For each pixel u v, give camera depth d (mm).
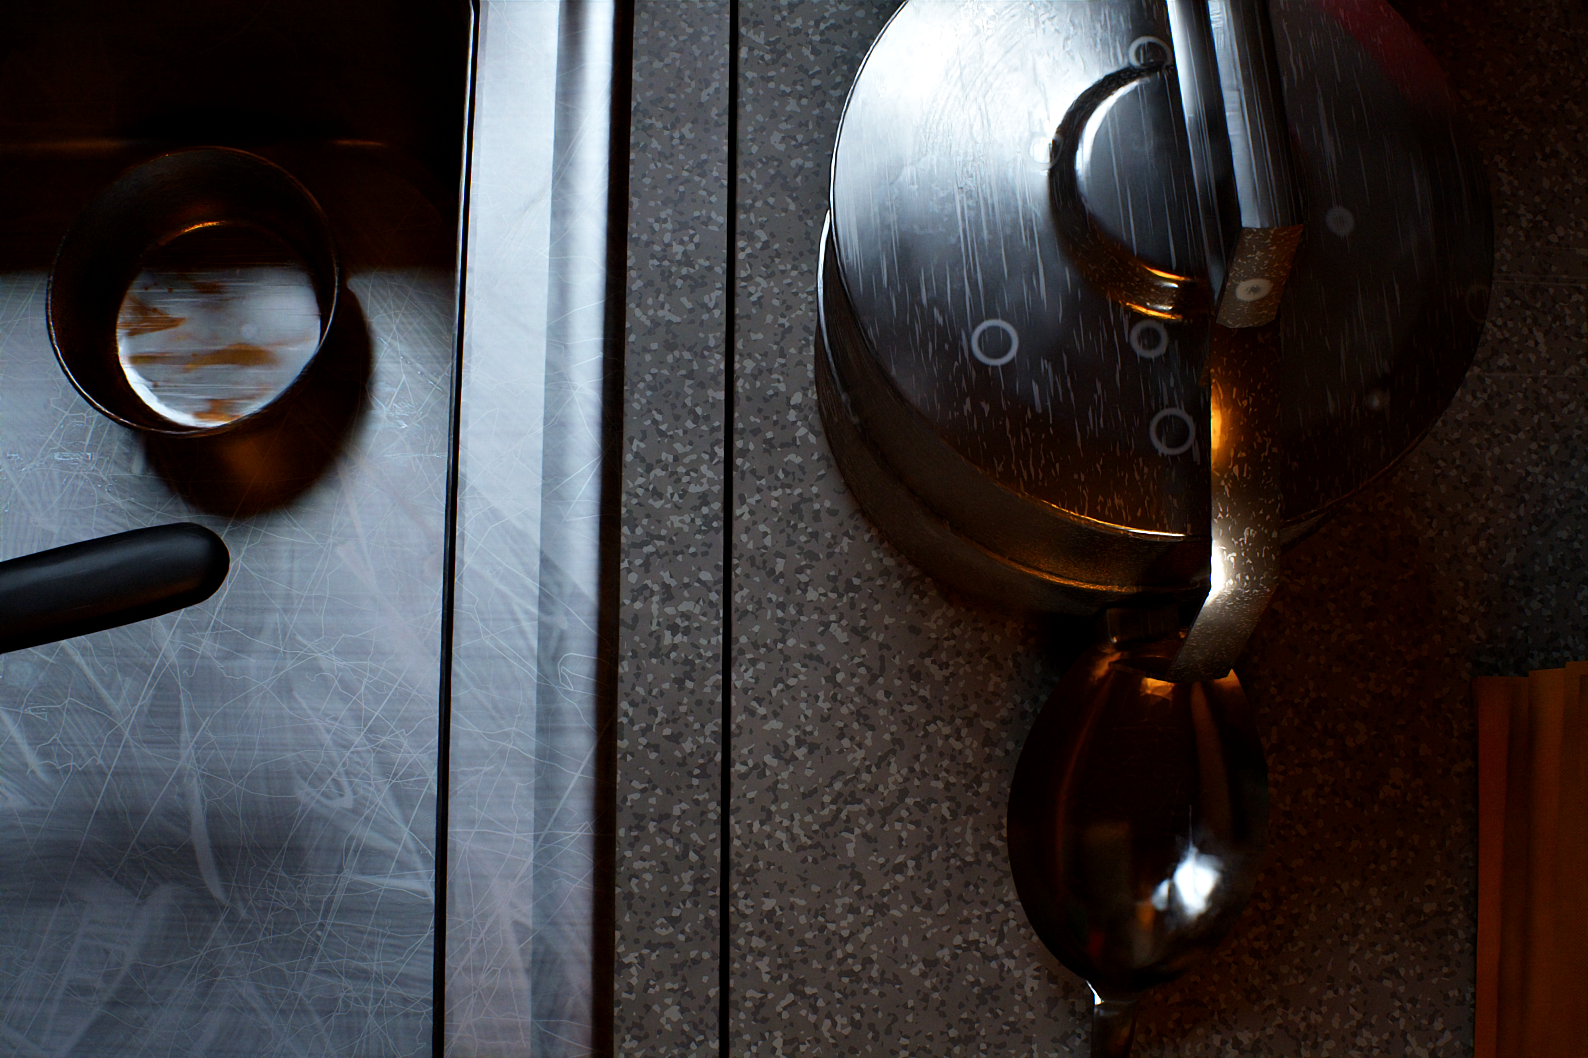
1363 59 419
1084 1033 494
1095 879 497
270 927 659
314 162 707
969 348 405
